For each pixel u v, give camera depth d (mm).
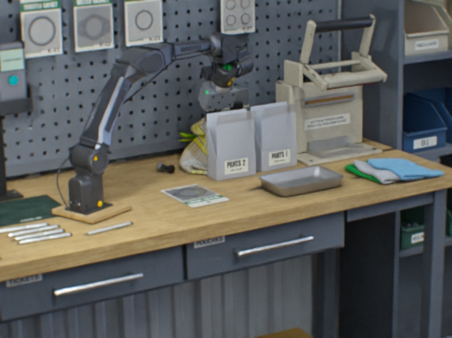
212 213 2773
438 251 3155
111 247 2567
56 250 2526
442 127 3490
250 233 2804
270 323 3658
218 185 3001
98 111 2763
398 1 3276
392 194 2974
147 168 3168
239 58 3051
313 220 2898
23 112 2734
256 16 3399
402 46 3313
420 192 3025
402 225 3692
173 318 3466
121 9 3103
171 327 3472
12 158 3025
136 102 3188
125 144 3197
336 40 3505
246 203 2847
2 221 2720
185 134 3244
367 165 3084
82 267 2578
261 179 2947
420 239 3533
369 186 2974
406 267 3889
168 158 3267
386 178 2977
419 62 3728
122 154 3199
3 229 2668
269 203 2844
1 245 2559
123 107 3169
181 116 3273
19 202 2867
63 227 2680
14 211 2796
